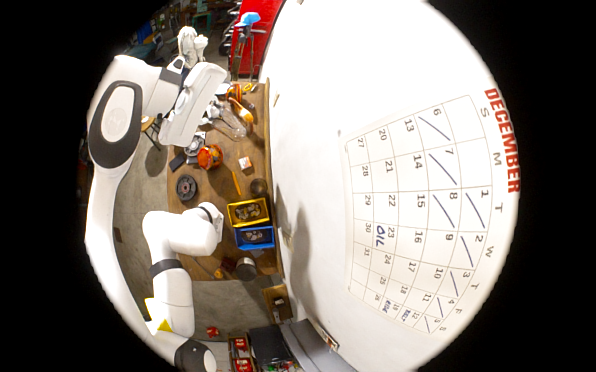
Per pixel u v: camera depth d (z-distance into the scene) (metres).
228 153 0.607
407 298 0.065
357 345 0.092
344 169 0.179
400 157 0.099
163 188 0.987
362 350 0.072
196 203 0.513
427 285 0.051
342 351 0.117
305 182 0.302
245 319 1.120
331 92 0.183
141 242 0.670
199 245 0.216
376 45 0.076
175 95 0.106
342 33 0.111
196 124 0.208
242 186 0.625
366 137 0.136
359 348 0.082
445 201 0.056
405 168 0.095
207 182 0.549
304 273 0.341
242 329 1.030
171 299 0.088
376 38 0.069
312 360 0.111
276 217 0.614
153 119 0.571
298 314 0.455
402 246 0.093
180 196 0.459
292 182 0.380
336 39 0.129
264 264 0.619
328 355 0.125
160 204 0.945
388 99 0.097
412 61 0.050
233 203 0.579
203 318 0.813
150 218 0.166
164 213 0.207
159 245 0.150
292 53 0.313
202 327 0.715
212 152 0.470
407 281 0.075
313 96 0.236
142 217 0.759
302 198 0.323
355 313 0.134
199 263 0.466
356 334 0.110
